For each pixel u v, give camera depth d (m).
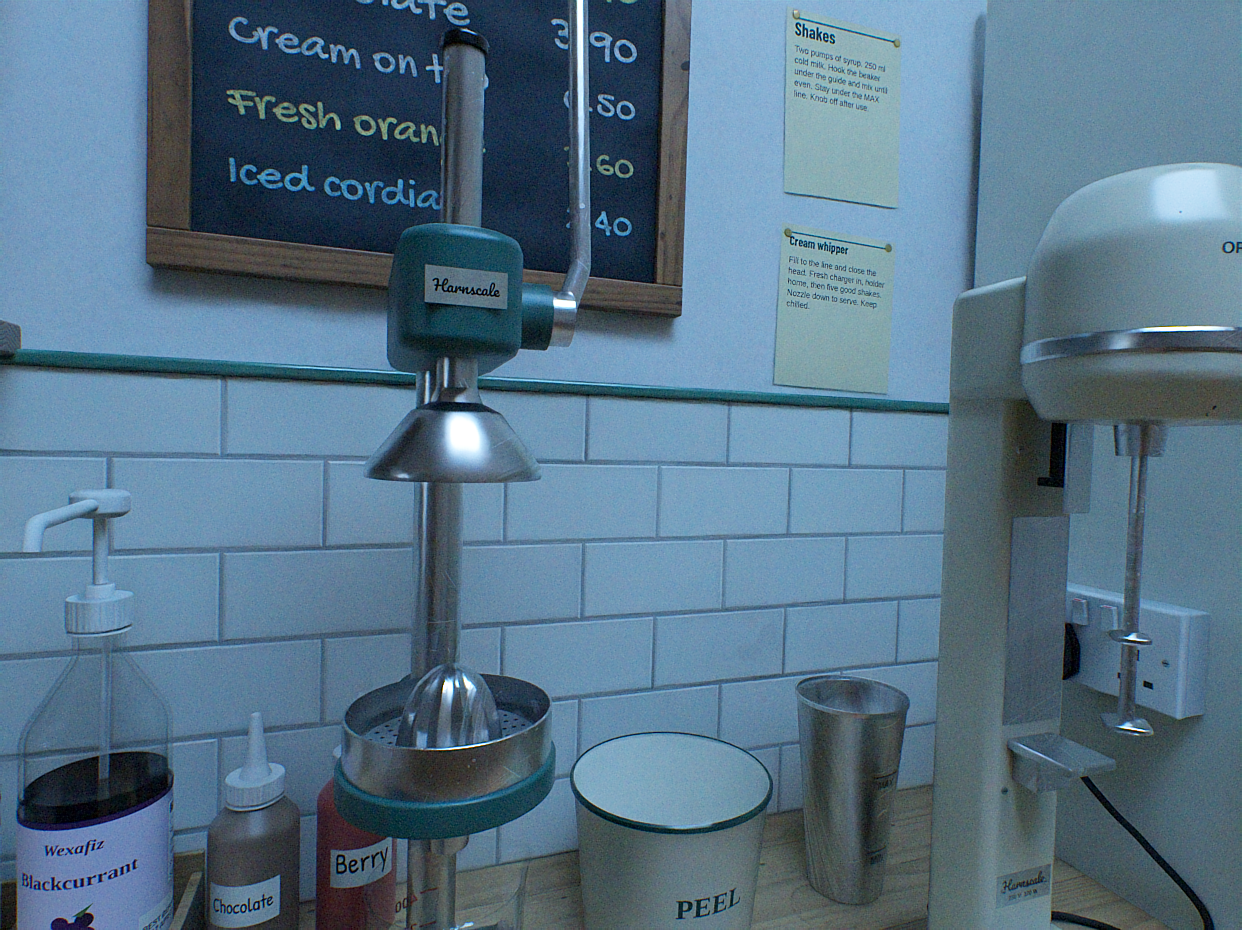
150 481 0.550
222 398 0.565
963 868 0.497
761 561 0.750
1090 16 0.688
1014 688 0.480
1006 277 0.775
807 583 0.771
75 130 0.529
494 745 0.352
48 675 0.532
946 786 0.511
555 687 0.674
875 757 0.605
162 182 0.534
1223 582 0.574
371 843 0.551
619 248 0.675
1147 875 0.627
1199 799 0.588
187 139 0.539
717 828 0.500
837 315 0.777
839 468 0.780
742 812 0.611
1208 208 0.359
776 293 0.750
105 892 0.452
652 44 0.678
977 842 0.487
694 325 0.718
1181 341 0.359
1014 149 0.768
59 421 0.527
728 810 0.625
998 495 0.476
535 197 0.644
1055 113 0.722
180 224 0.540
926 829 0.749
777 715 0.765
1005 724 0.479
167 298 0.555
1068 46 0.710
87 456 0.535
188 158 0.540
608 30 0.661
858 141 0.777
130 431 0.544
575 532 0.675
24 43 0.516
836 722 0.607
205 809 0.573
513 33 0.630
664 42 0.674
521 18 0.632
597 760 0.618
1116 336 0.374
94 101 0.532
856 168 0.778
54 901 0.441
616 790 0.633
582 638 0.682
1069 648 0.648
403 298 0.358
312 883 0.604
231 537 0.571
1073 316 0.393
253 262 0.558
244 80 0.558
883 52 0.784
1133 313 0.370
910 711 0.830
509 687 0.446
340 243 0.587
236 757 0.580
